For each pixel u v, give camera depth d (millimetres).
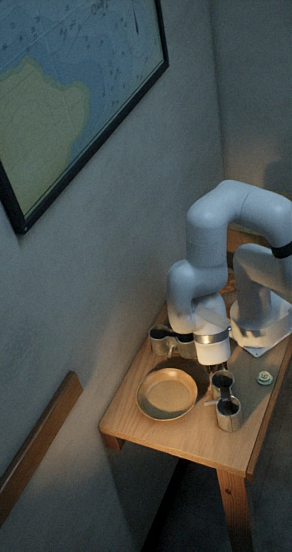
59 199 1029
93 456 1333
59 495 1217
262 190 1065
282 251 1080
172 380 1369
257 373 1346
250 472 1173
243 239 1520
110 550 1520
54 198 984
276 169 1772
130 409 1335
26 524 1118
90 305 1197
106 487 1429
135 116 1239
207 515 1876
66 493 1244
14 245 935
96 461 1352
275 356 1373
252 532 1419
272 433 2046
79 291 1147
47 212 1002
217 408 1237
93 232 1158
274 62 1544
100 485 1395
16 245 939
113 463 1443
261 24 1490
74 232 1093
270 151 1736
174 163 1474
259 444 1213
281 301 1397
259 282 1240
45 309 1048
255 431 1237
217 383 1321
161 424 1291
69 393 1145
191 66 1468
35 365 1049
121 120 1150
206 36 1524
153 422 1299
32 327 1020
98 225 1172
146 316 1476
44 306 1043
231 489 1284
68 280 1102
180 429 1273
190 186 1604
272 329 1357
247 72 1593
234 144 1771
